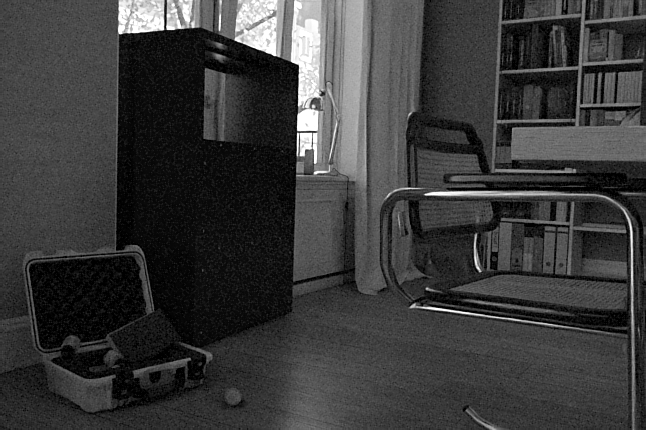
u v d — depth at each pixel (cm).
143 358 198.5
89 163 232.7
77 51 225.6
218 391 195.4
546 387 209.5
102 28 234.0
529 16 404.2
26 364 213.3
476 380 214.5
